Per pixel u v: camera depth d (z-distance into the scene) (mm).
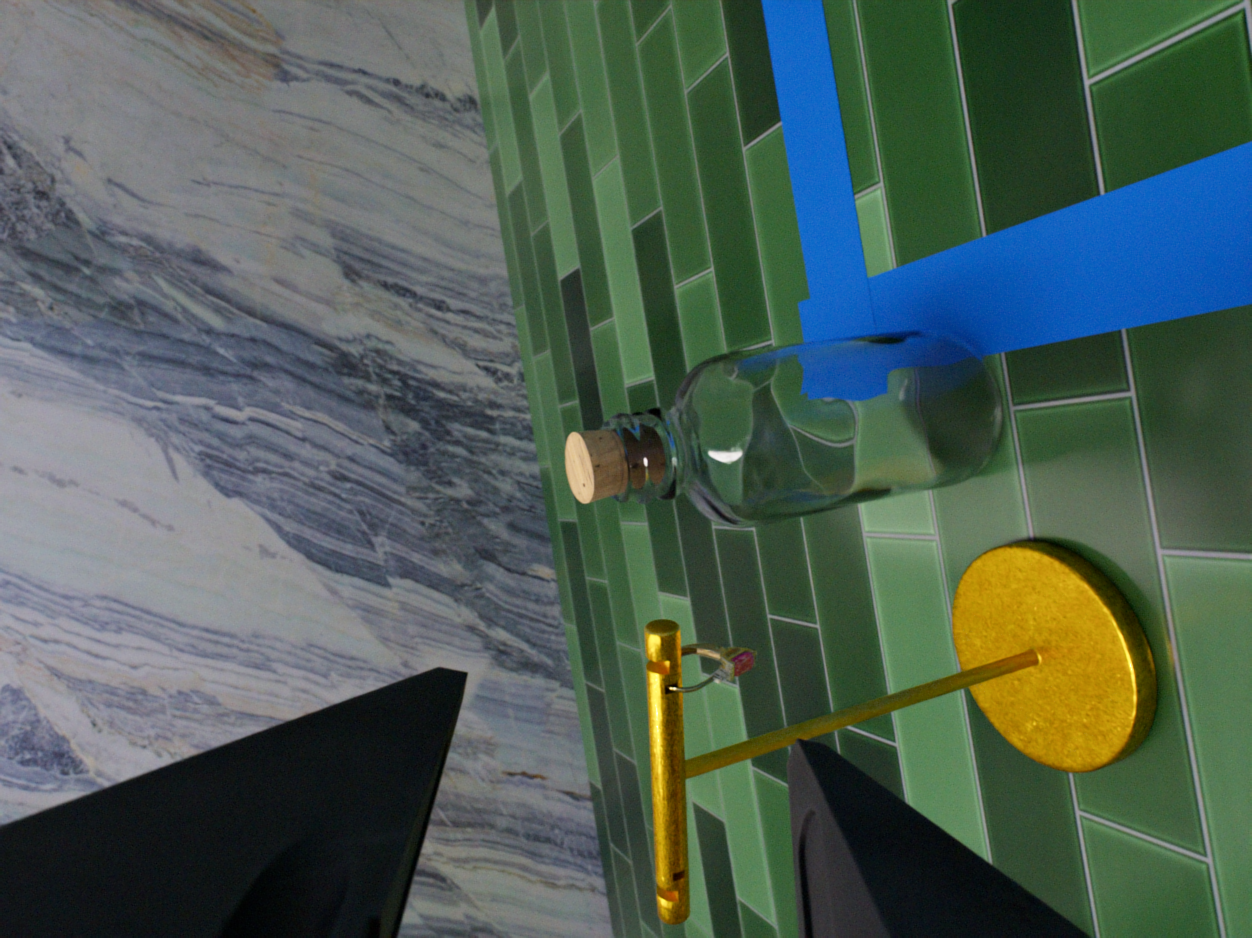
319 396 506
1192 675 184
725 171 313
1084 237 191
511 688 539
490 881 528
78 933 66
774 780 345
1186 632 183
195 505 479
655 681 166
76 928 67
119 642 462
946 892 98
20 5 462
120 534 465
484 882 527
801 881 115
